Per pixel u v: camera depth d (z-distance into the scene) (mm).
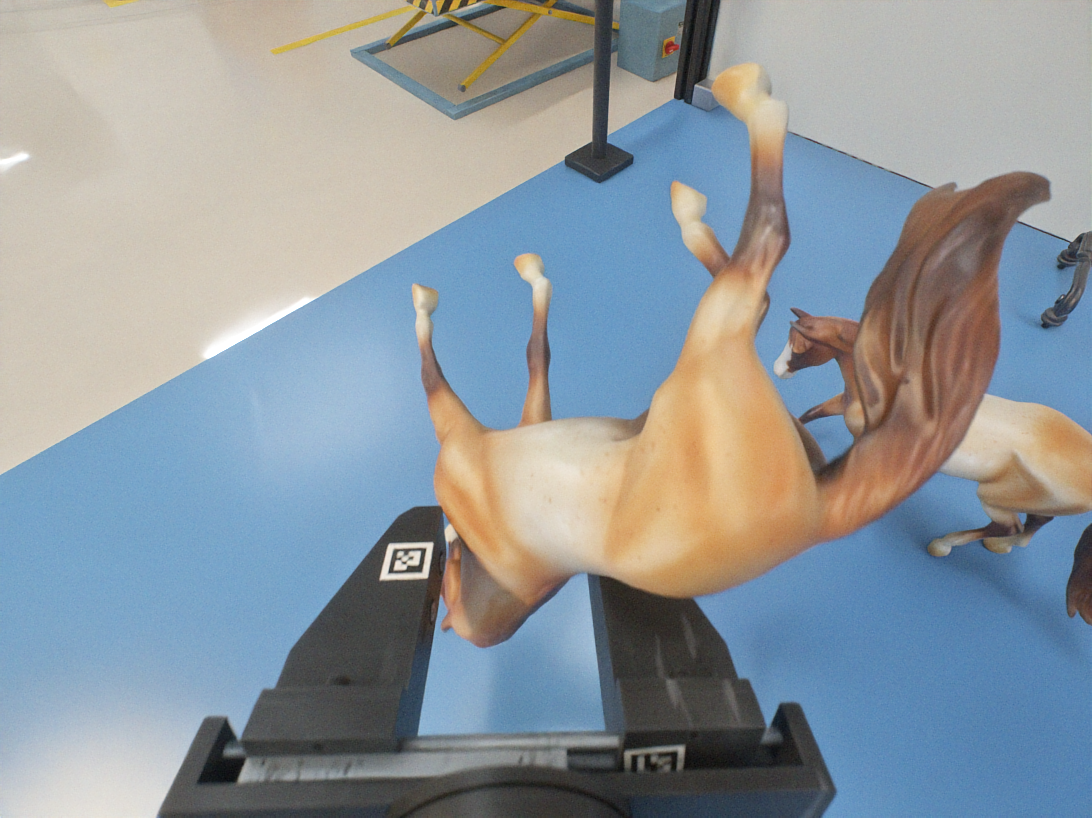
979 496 314
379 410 460
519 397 464
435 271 563
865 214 598
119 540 397
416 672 154
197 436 450
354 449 438
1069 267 539
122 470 433
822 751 309
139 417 463
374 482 419
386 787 122
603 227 598
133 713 331
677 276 548
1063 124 514
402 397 467
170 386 482
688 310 519
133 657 350
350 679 144
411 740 136
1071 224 552
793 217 599
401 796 118
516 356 491
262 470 429
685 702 135
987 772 301
